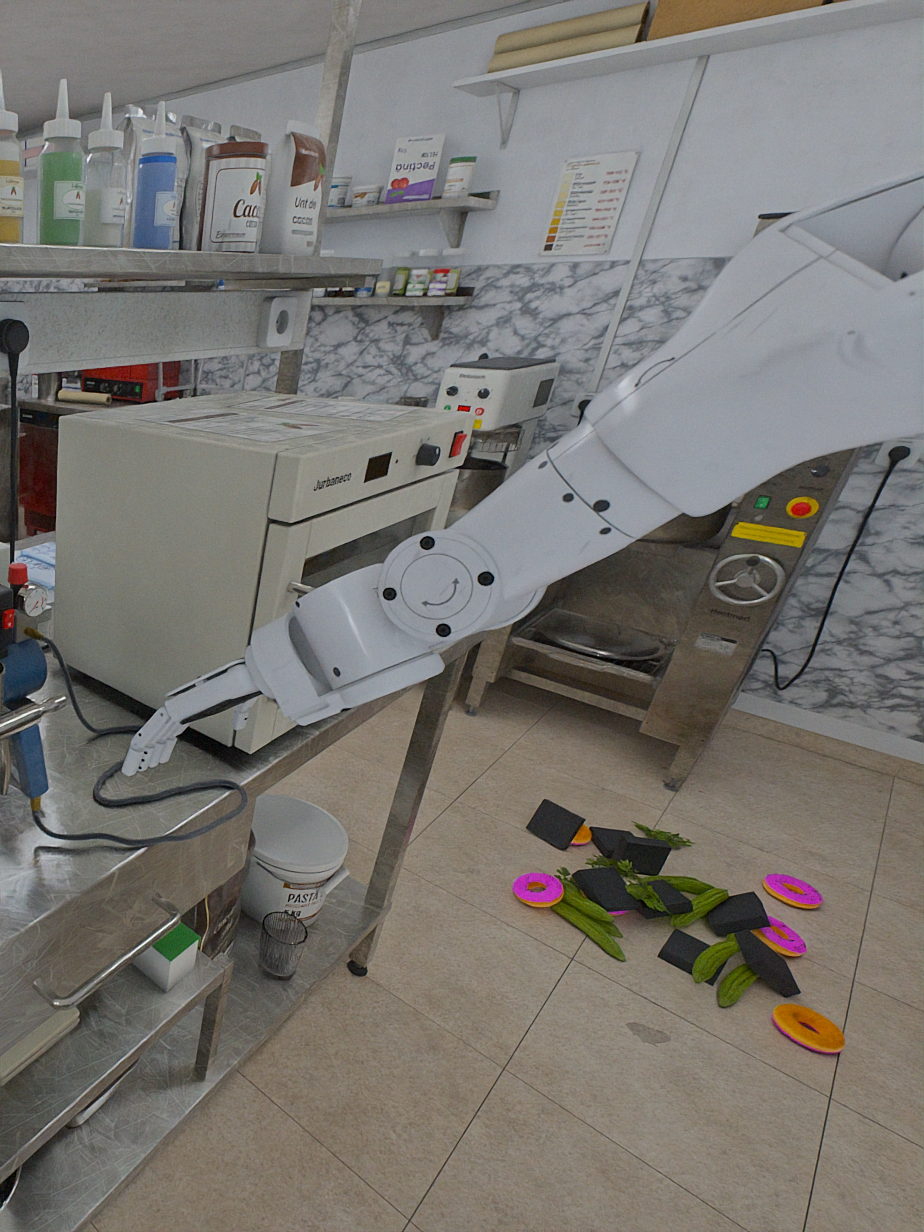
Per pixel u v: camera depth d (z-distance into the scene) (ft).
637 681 9.045
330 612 1.828
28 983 2.318
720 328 1.245
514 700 9.071
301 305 4.252
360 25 8.750
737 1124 4.448
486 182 8.837
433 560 1.623
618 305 8.186
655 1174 4.201
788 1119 4.472
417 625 1.669
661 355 1.326
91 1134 3.739
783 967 5.328
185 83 11.080
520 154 8.518
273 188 3.591
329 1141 4.377
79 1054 3.204
